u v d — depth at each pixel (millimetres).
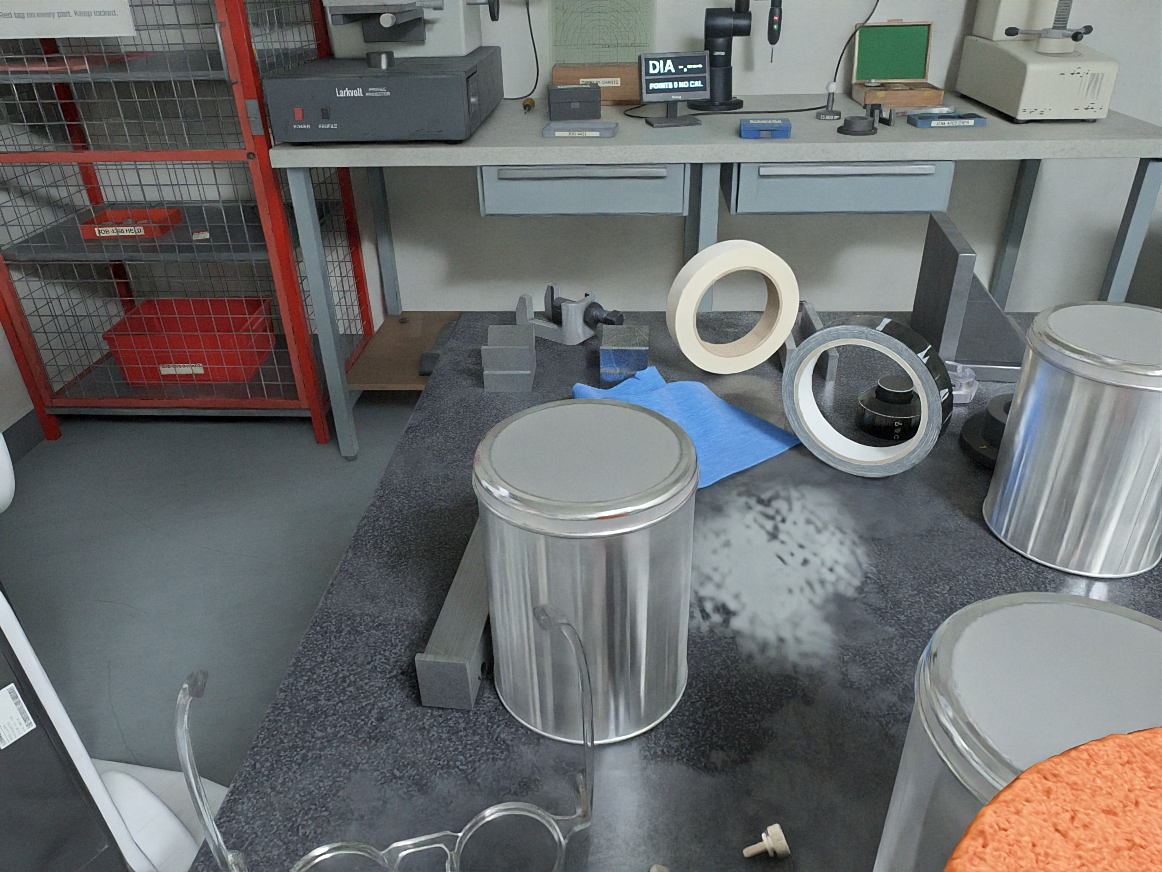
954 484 581
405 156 1889
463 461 623
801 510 559
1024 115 1924
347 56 2120
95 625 1794
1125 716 239
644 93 1992
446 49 2096
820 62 2372
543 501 339
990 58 2075
